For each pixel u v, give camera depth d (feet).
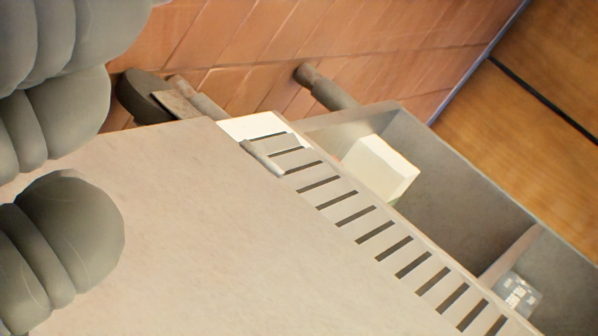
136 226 2.661
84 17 0.278
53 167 2.652
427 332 3.194
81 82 0.404
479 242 6.387
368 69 7.839
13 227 0.437
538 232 6.063
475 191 6.338
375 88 8.456
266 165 3.477
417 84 9.696
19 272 0.432
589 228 11.112
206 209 2.974
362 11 6.655
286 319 2.736
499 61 11.149
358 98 8.249
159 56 4.703
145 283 2.471
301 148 4.338
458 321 3.859
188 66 5.052
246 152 3.490
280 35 5.774
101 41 0.285
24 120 0.398
